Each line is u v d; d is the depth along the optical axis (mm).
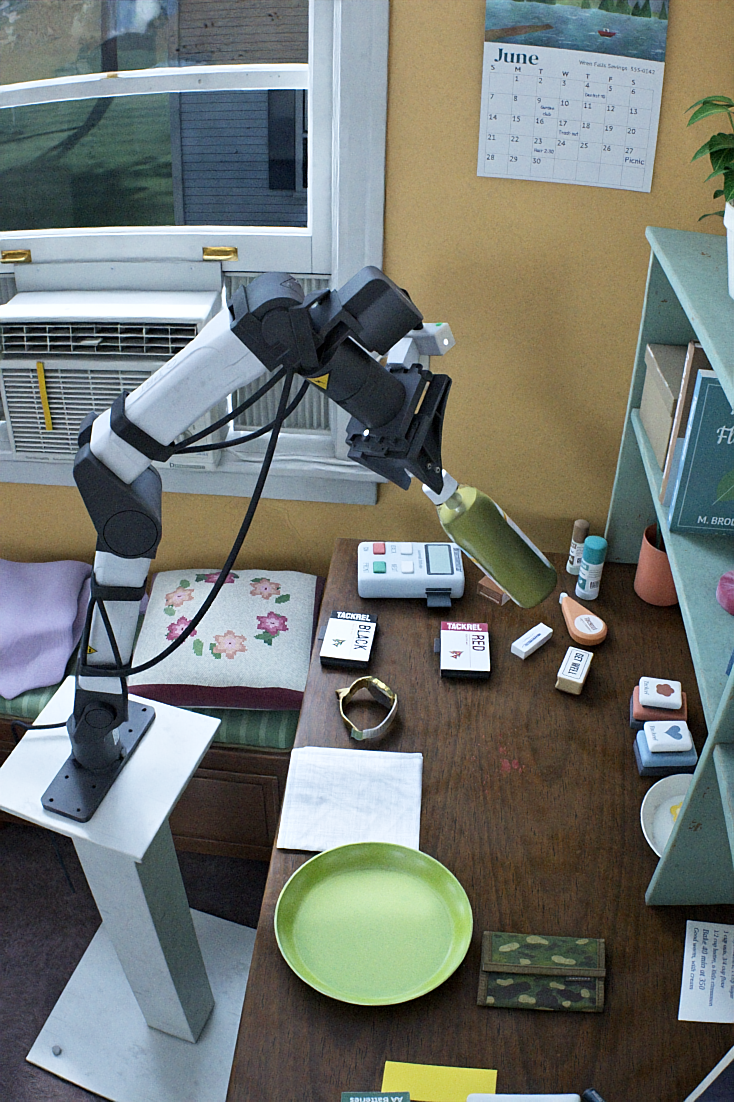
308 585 1758
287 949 920
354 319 857
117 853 1046
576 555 1448
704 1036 840
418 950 936
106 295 1627
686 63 1283
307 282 1642
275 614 1664
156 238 1598
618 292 1526
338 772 1137
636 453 1376
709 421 1001
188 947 1431
